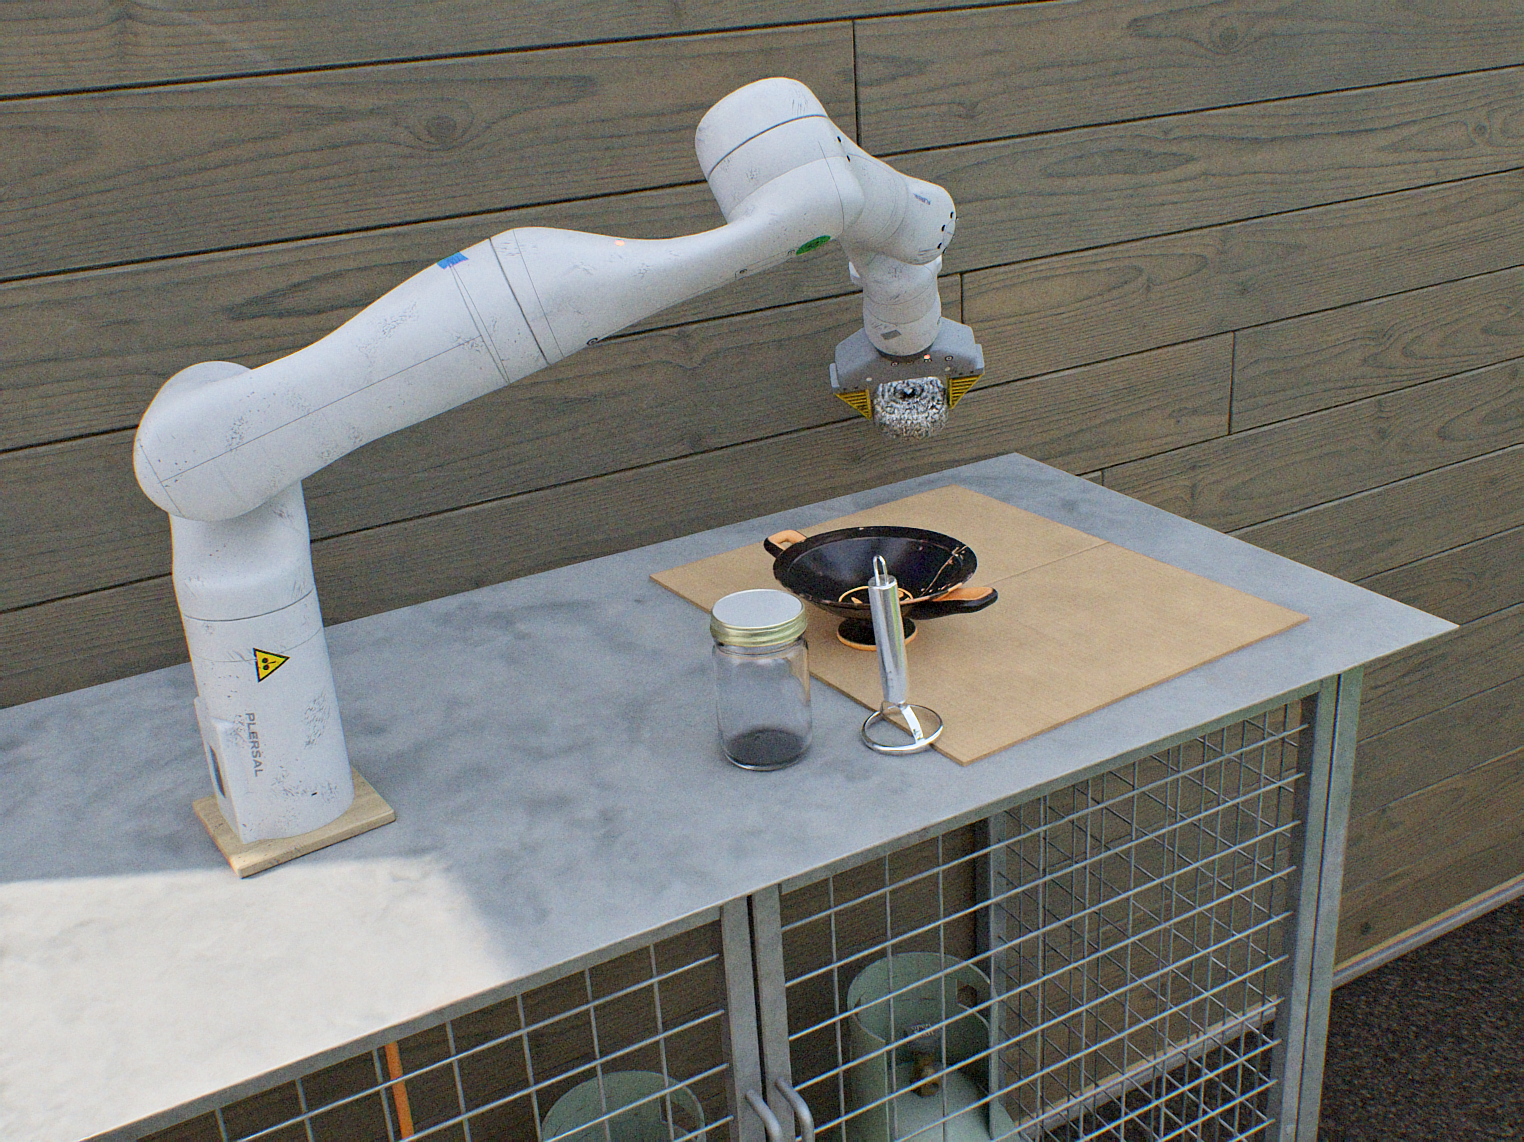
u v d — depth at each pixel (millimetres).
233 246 1300
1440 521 2238
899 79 1565
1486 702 2442
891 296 1355
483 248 970
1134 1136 2208
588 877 1014
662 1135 1635
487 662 1340
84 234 1240
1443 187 2018
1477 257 2096
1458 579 2304
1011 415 1777
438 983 918
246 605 1001
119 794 1162
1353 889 2427
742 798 1096
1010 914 1942
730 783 1116
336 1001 908
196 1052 873
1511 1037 2348
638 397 1532
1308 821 1365
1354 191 1939
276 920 991
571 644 1364
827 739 1169
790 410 1625
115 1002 921
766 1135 1161
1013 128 1653
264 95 1274
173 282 1284
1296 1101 1496
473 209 1390
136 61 1220
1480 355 2165
